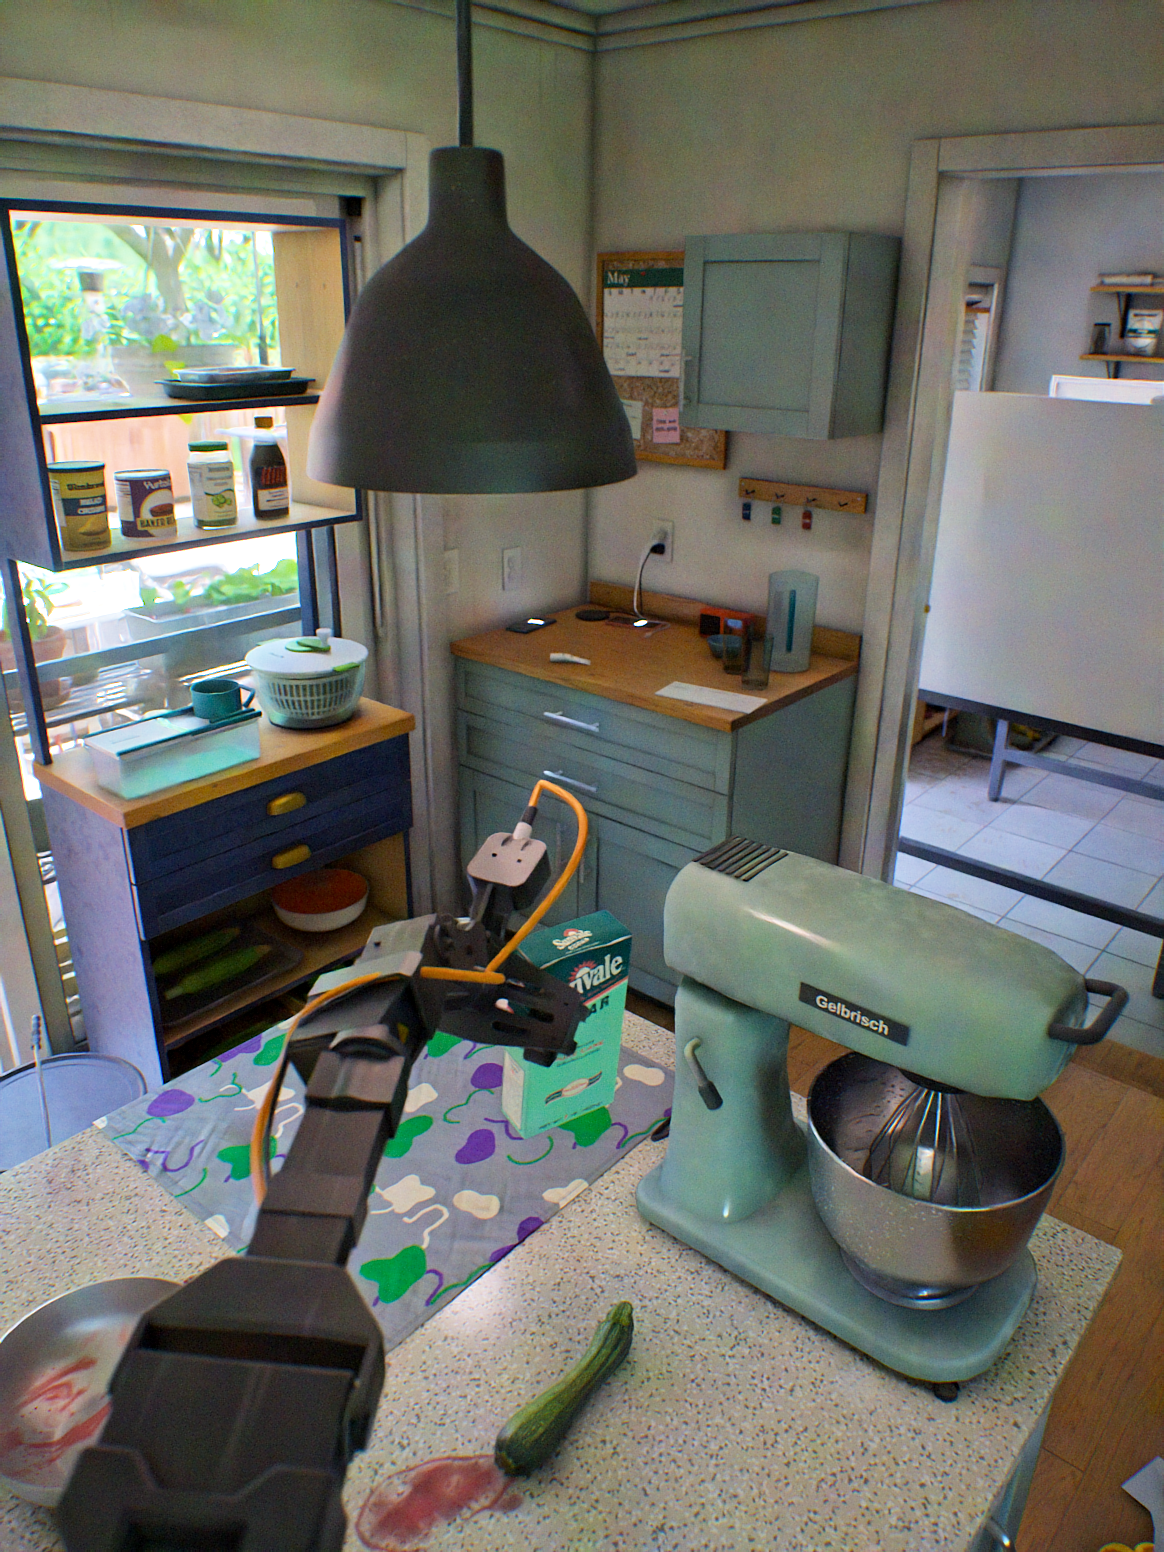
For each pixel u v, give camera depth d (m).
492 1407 0.914
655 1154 1.194
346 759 2.393
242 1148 1.191
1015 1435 0.893
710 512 3.083
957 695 3.215
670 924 1.009
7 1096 2.045
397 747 2.500
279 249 2.315
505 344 0.682
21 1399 0.883
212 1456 0.406
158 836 2.097
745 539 3.035
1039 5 2.221
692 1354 0.964
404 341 0.684
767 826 2.749
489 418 0.678
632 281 3.007
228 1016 2.352
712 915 0.973
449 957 0.686
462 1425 0.899
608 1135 1.219
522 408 0.684
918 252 2.506
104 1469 0.399
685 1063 1.058
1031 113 2.289
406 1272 1.041
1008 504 2.961
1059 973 0.871
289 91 2.299
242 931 2.611
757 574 3.042
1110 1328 2.071
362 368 0.698
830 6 2.471
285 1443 0.410
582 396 0.709
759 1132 1.079
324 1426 0.415
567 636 3.085
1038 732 4.998
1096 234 4.927
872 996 0.881
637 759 2.716
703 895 0.985
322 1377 0.431
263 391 2.177
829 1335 0.983
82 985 2.401
